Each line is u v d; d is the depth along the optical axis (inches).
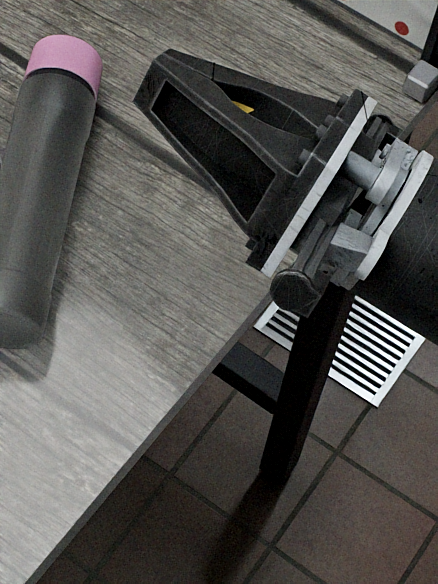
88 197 29.06
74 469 25.49
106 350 26.98
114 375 26.68
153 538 55.61
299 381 47.32
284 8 32.69
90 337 27.12
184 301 27.77
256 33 32.15
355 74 31.67
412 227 15.10
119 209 28.95
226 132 15.61
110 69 31.16
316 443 58.64
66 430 25.93
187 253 28.45
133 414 26.23
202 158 15.69
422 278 15.23
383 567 55.69
